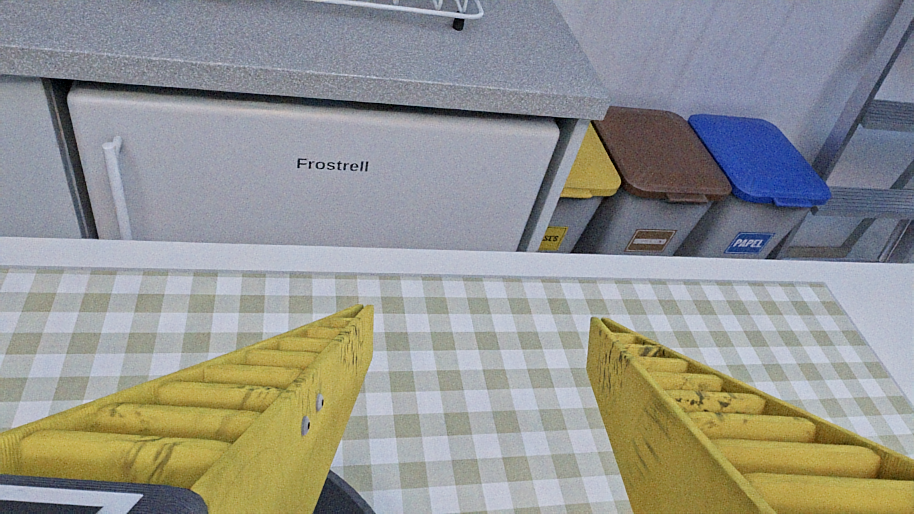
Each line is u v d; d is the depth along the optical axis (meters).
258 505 0.073
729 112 1.621
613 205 1.407
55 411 0.479
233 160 0.754
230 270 0.606
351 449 0.506
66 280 0.562
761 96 1.602
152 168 0.742
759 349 0.676
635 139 1.411
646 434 0.098
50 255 0.578
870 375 0.683
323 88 0.686
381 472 0.498
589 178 1.282
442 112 0.784
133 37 0.648
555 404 0.575
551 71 0.778
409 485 0.495
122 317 0.547
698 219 1.433
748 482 0.066
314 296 0.605
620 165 1.350
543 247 1.414
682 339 0.664
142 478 0.069
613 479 0.535
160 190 0.765
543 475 0.524
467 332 0.612
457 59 0.751
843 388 0.661
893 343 0.728
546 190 0.899
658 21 1.403
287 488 0.085
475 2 0.819
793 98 1.625
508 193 0.868
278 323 0.576
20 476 0.059
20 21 0.628
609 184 1.290
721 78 1.541
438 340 0.599
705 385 0.105
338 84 0.686
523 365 0.599
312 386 0.096
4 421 0.466
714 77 1.536
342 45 0.720
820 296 0.759
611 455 0.550
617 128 1.432
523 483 0.516
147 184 0.756
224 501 0.063
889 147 1.816
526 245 0.967
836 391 0.656
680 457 0.082
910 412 0.657
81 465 0.069
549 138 0.814
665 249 1.494
